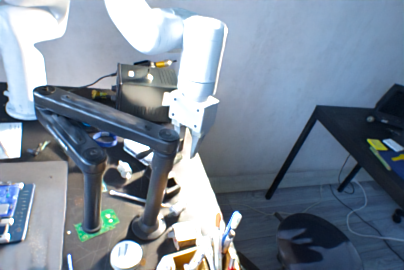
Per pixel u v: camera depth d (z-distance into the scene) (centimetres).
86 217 56.0
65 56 104.9
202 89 52.3
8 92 88.9
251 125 157.3
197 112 54.6
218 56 50.4
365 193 219.2
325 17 126.9
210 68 50.6
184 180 82.9
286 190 199.6
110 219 67.1
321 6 122.8
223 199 178.7
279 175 175.3
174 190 76.1
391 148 130.0
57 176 72.8
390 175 112.2
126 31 47.7
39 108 53.6
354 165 219.4
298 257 100.3
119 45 108.1
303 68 142.1
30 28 73.4
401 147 131.9
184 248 66.2
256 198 186.4
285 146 178.5
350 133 131.6
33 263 55.7
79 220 65.1
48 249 58.4
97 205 54.4
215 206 78.2
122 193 73.9
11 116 85.7
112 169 79.4
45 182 70.5
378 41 145.2
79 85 113.6
